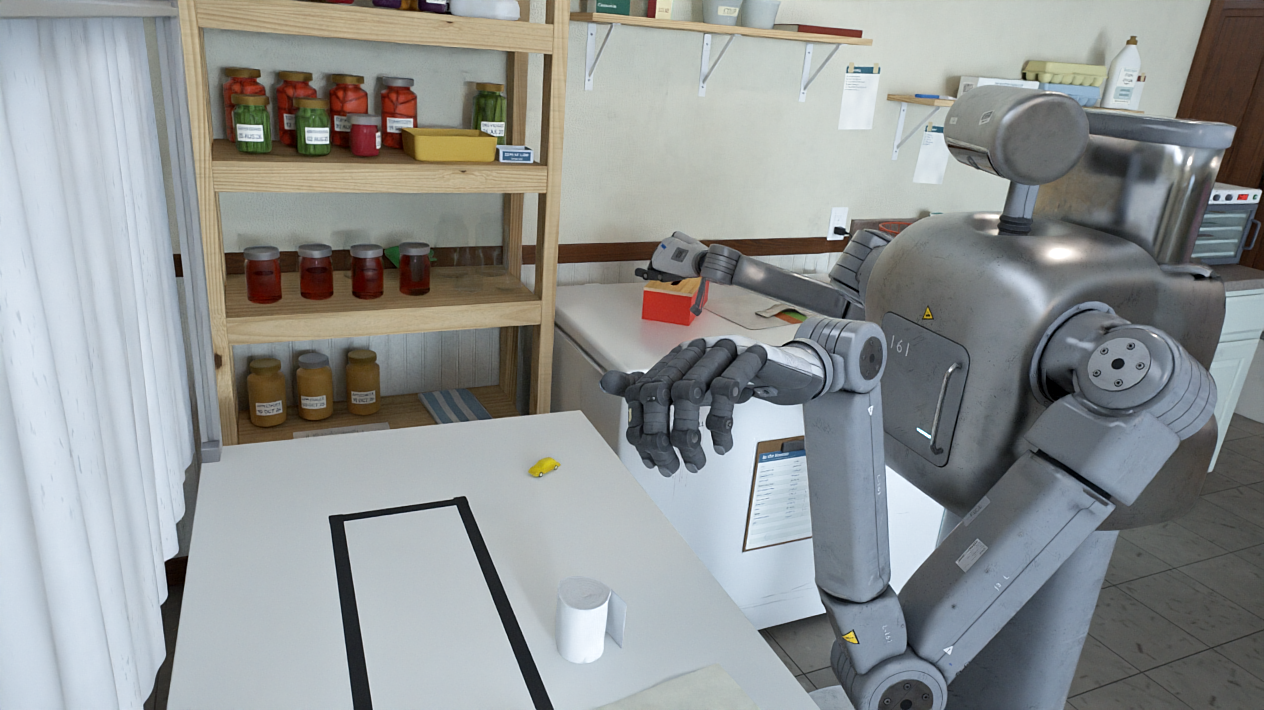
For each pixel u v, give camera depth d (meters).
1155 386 0.912
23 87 0.605
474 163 1.939
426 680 0.975
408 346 2.381
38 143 0.623
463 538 1.252
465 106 2.220
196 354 1.367
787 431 2.068
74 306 0.673
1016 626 1.350
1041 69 2.896
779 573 2.232
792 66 2.591
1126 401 0.929
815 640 2.309
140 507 0.904
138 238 1.039
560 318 2.172
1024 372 1.037
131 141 1.075
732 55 2.494
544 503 1.364
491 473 1.444
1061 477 0.954
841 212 2.859
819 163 2.758
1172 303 1.082
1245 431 3.986
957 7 2.775
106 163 0.894
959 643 0.985
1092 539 1.249
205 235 1.728
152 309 1.146
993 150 1.039
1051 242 1.073
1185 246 1.120
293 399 2.296
